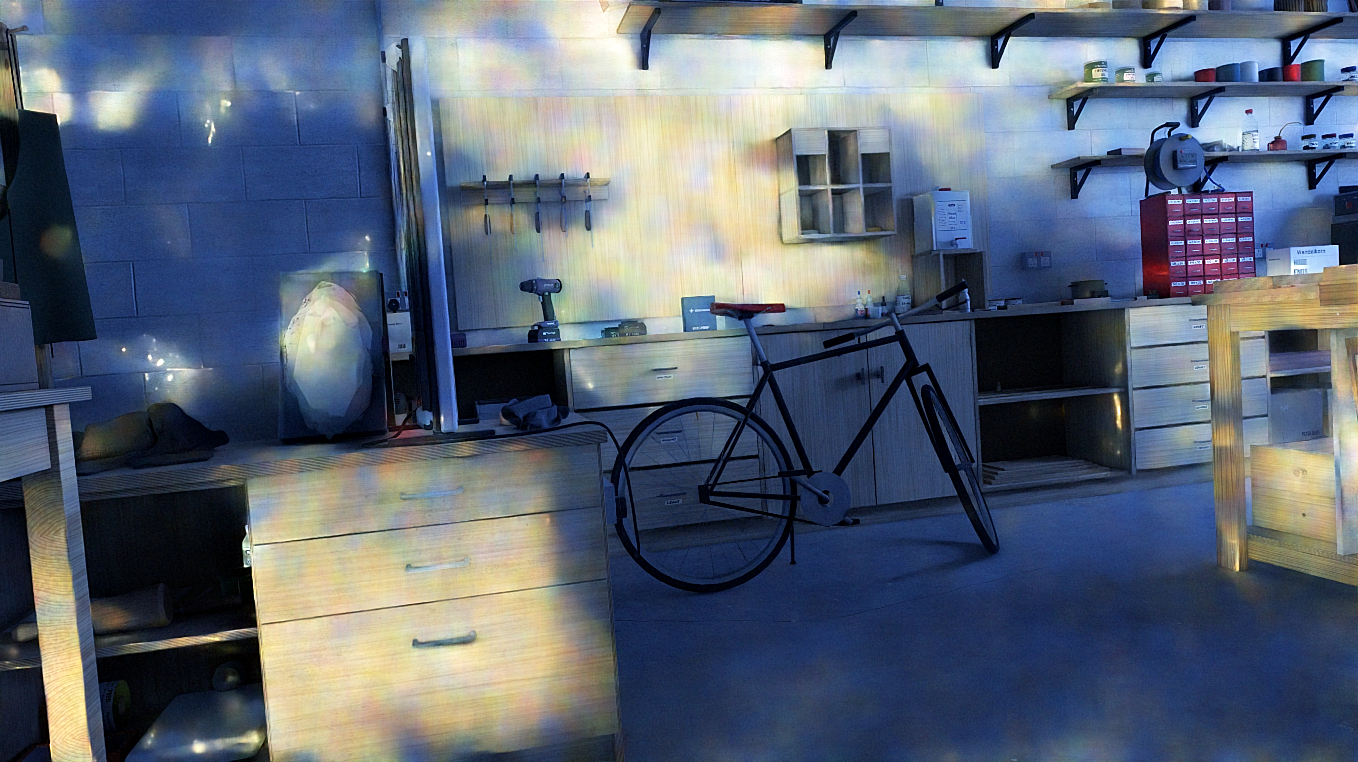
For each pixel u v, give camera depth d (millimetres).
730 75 4176
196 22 3653
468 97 3909
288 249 3762
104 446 1808
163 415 1838
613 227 4056
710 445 3717
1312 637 2305
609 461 3622
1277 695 1986
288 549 1688
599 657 1832
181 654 2106
